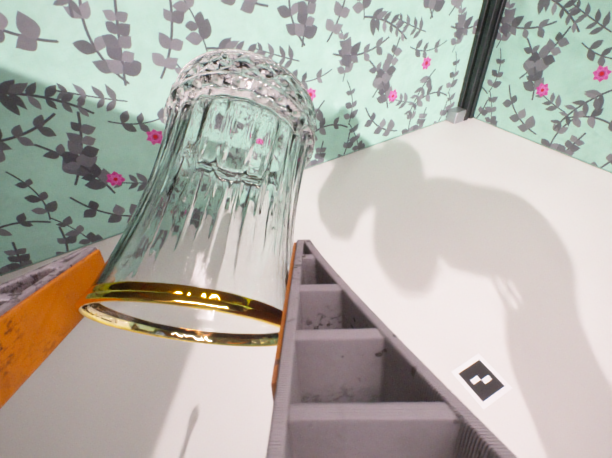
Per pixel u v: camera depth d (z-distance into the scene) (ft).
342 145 2.778
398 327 1.558
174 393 1.411
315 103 2.413
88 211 2.091
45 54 1.558
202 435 1.277
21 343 0.232
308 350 0.184
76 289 0.285
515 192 2.261
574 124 2.432
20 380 0.230
